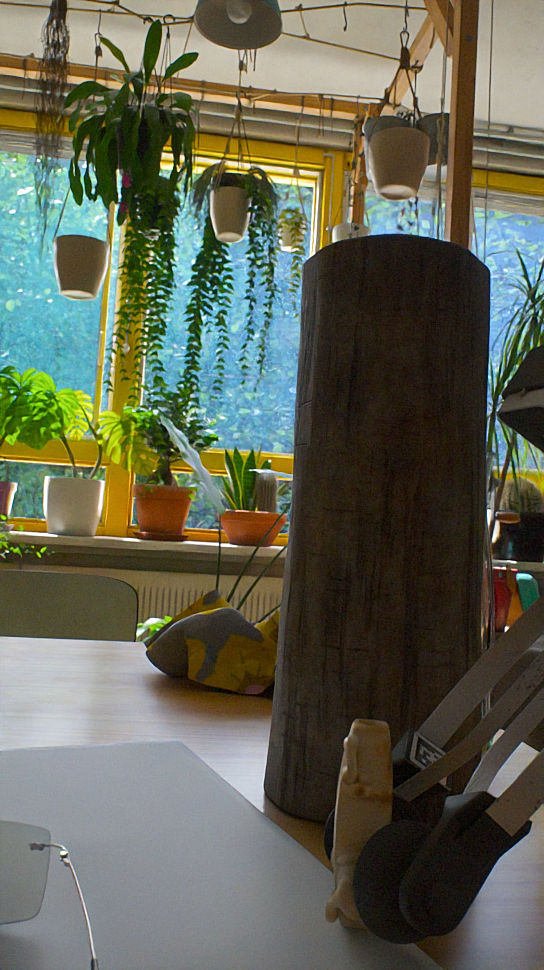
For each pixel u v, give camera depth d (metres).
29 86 2.885
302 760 0.401
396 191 1.834
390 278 0.398
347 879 0.283
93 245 2.186
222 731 0.561
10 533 2.686
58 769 0.454
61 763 0.465
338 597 0.394
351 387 0.400
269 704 0.656
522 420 0.315
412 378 0.394
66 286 2.191
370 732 0.294
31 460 2.982
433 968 0.268
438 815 0.388
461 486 0.406
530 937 0.293
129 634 1.271
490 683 0.349
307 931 0.288
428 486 0.393
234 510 2.830
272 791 0.421
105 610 1.282
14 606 1.276
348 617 0.391
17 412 2.726
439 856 0.265
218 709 0.627
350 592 0.392
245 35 1.931
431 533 0.395
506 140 3.229
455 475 0.403
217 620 0.715
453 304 0.406
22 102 2.972
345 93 2.956
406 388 0.393
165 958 0.263
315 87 2.928
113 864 0.334
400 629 0.389
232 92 2.550
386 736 0.294
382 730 0.294
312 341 0.427
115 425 2.878
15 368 2.859
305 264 0.445
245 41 1.934
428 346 0.398
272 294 2.220
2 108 3.011
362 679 0.388
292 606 0.416
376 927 0.271
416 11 2.463
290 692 0.410
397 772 0.329
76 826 0.372
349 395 0.400
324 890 0.322
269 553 2.803
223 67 2.835
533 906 0.319
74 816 0.384
